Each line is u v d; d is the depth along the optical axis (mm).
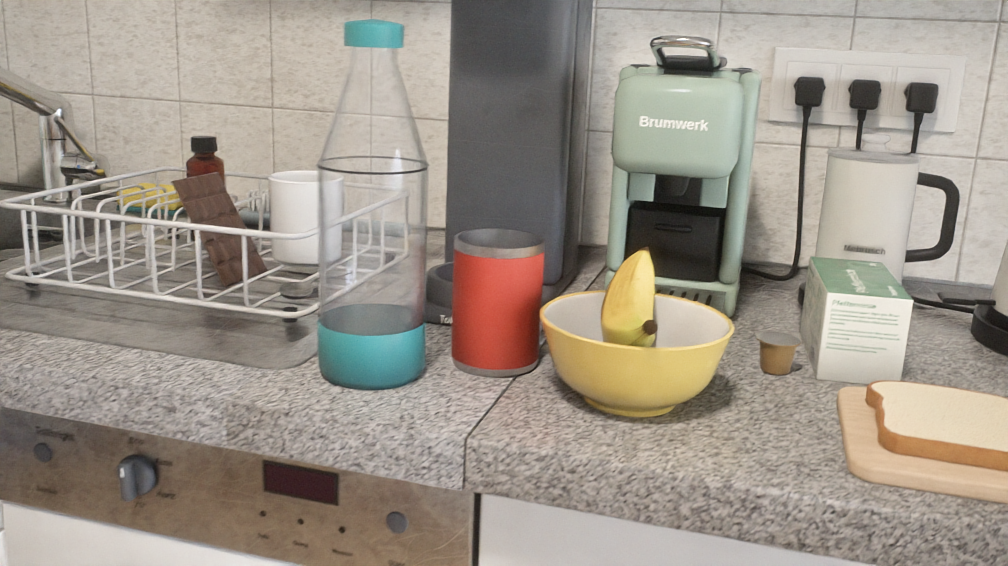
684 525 612
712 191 891
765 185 1141
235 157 1346
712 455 634
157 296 909
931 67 1052
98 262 1081
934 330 928
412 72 1238
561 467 627
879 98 1073
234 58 1309
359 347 707
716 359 672
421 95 1242
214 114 1339
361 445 669
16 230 1359
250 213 1260
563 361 681
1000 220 1075
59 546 832
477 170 957
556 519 681
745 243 1165
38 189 1451
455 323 765
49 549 836
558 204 944
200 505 769
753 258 1166
